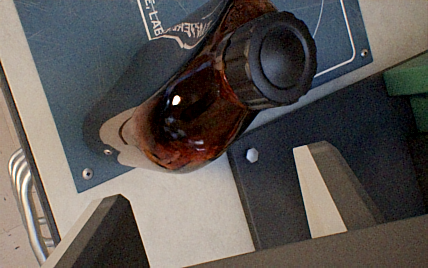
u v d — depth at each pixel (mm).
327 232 66
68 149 354
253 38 171
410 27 484
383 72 455
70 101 355
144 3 379
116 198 109
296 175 416
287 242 411
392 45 475
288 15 177
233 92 186
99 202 110
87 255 86
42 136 349
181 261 387
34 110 348
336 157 93
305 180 86
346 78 454
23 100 345
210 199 398
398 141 459
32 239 425
